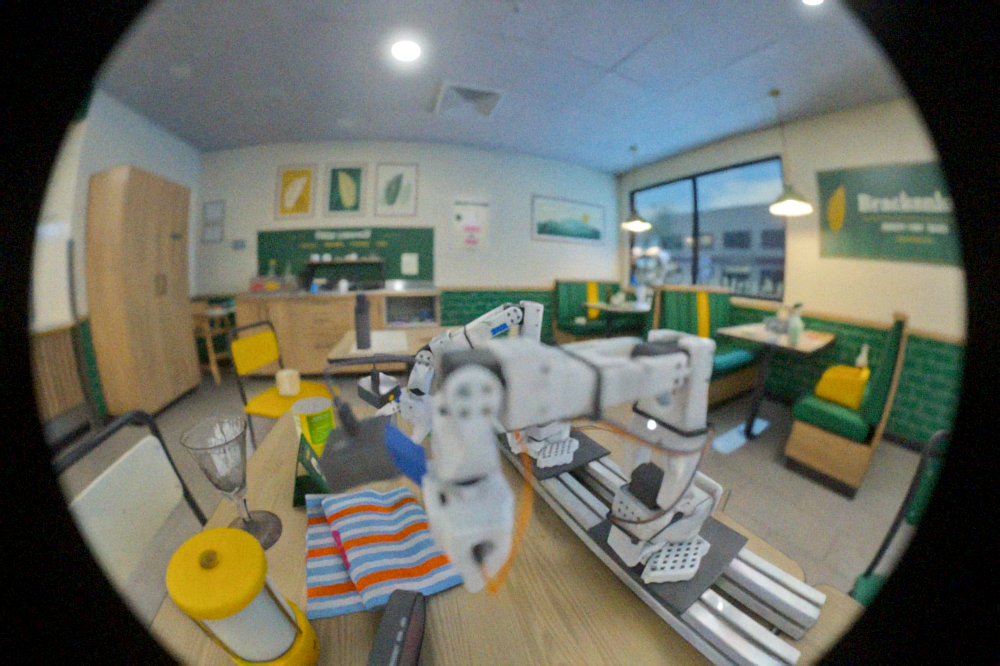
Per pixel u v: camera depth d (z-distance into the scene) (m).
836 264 1.509
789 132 1.678
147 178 1.193
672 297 2.256
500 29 1.398
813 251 1.707
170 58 0.821
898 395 0.956
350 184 3.022
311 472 0.347
